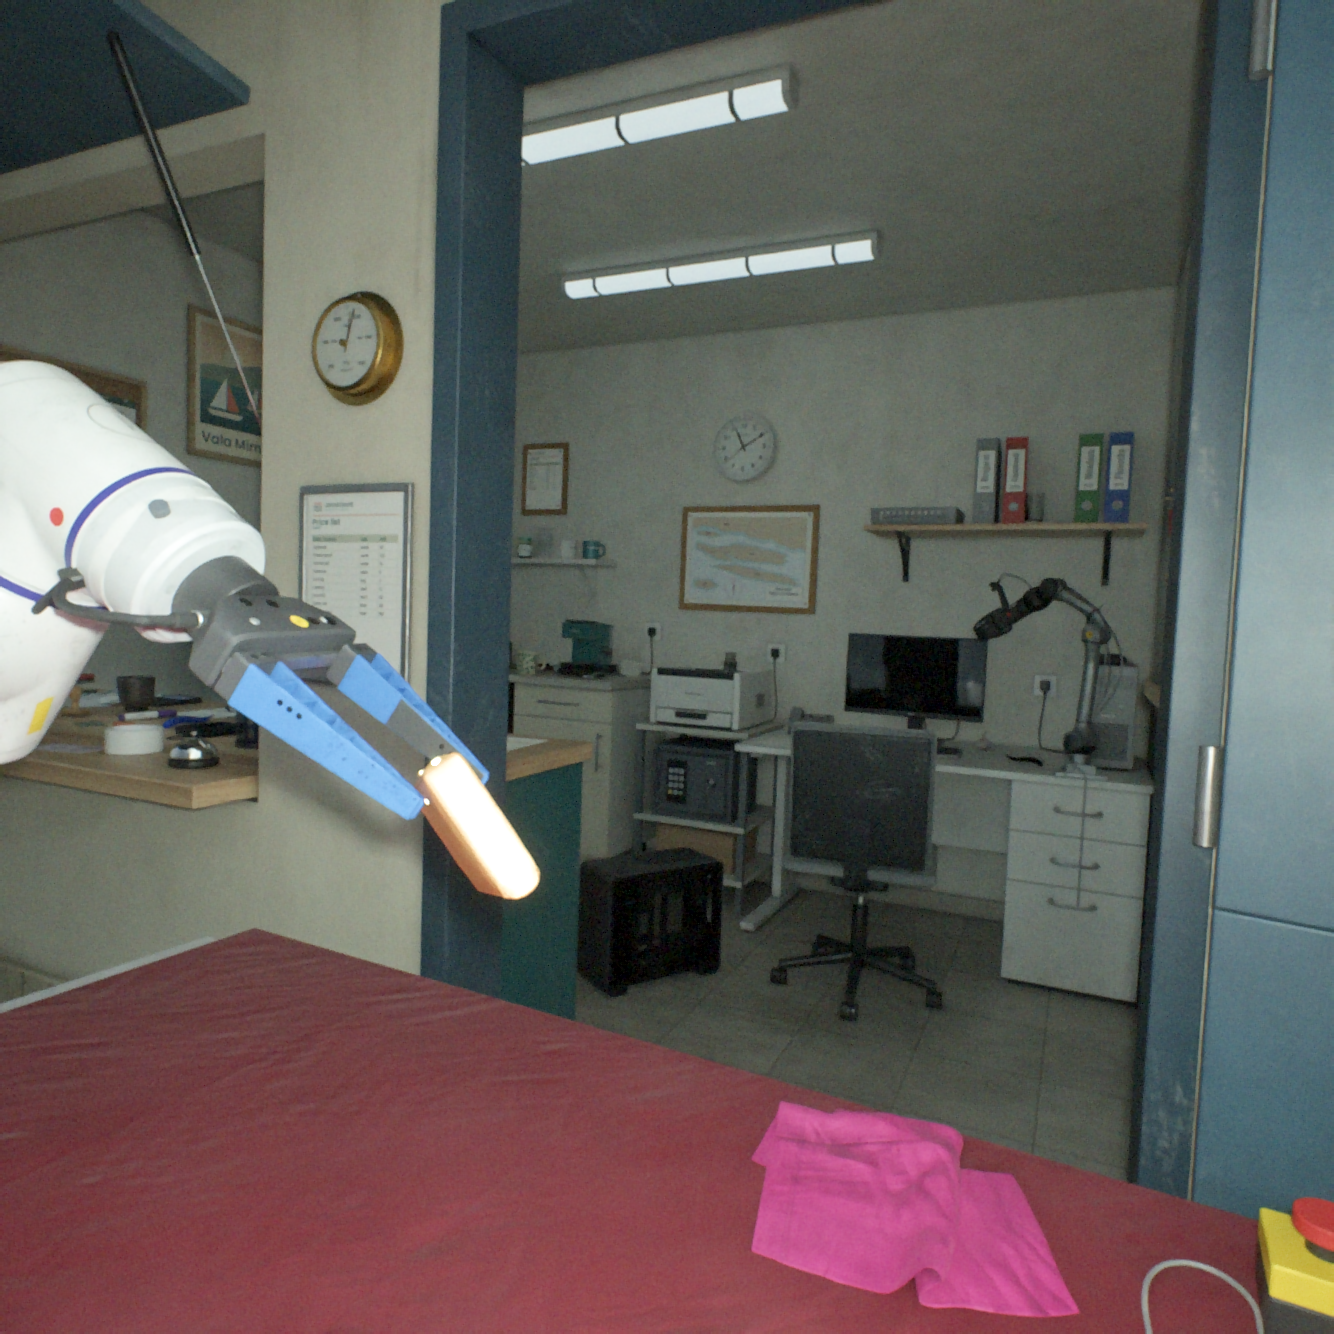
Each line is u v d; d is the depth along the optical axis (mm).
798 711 3750
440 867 1379
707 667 4014
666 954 3100
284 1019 988
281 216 1503
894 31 1950
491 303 1393
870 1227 679
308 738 491
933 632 3726
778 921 3557
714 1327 583
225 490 3342
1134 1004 2894
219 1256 630
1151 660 3394
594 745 3812
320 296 1473
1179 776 956
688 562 4170
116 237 2922
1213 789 886
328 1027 973
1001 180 2585
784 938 3371
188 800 1471
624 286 3352
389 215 1407
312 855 1527
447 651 1358
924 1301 609
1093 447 3183
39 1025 953
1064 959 2916
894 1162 746
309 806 1526
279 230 1506
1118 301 3396
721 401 4082
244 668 491
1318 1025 806
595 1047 951
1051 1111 2237
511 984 1888
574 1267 632
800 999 2838
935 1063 2458
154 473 549
